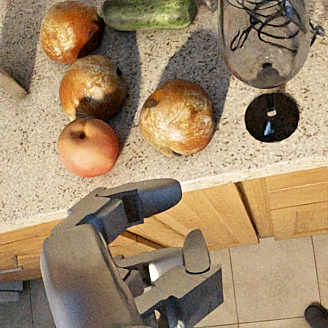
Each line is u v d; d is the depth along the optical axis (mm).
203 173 470
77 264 177
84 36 491
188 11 441
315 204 770
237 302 1358
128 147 503
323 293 1265
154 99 442
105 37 520
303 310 1285
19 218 558
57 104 542
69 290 169
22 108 563
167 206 248
